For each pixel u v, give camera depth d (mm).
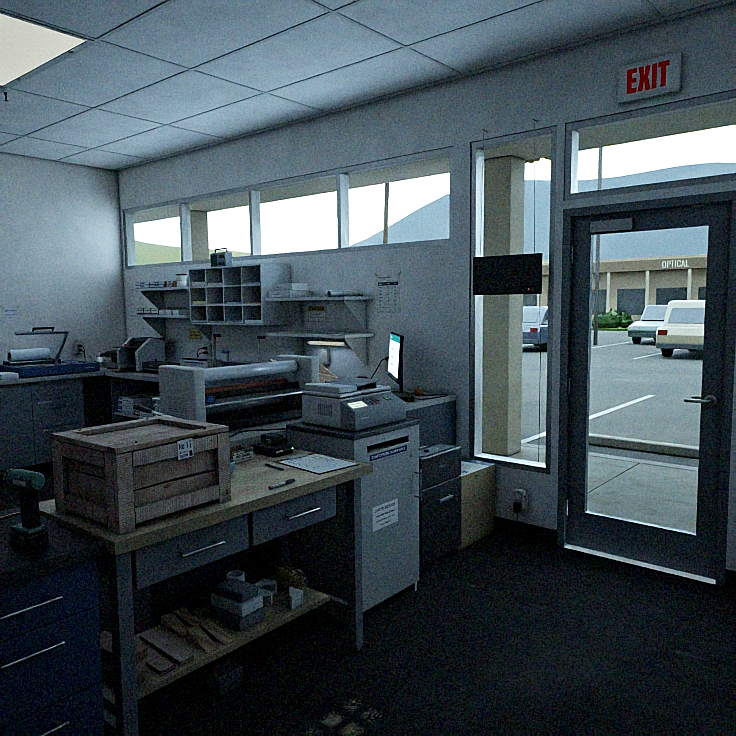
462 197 4388
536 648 2933
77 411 6317
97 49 3781
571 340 4021
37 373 6007
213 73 4179
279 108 4931
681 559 3716
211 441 2261
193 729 2406
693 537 3664
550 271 4041
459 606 3342
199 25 3467
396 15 3370
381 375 4977
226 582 2808
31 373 5967
